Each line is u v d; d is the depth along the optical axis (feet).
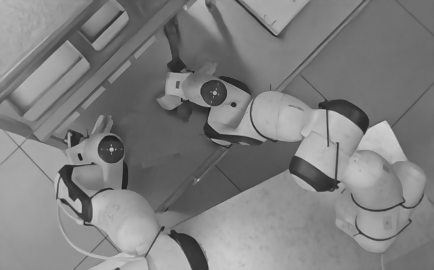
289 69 5.797
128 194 4.004
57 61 4.344
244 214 5.819
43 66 4.339
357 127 3.959
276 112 4.066
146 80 5.789
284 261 5.756
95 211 4.052
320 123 3.999
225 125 4.965
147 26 4.616
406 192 4.577
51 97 4.331
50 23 3.499
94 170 4.642
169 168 5.672
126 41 4.597
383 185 3.985
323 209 5.821
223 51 5.825
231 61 5.811
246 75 5.791
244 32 5.849
